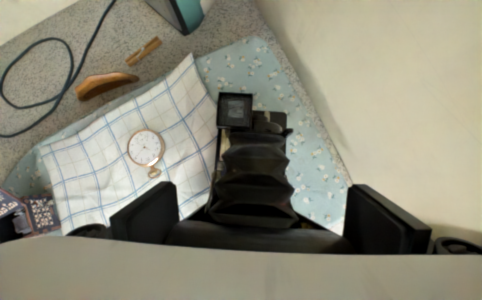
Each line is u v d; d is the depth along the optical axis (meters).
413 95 0.143
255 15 0.332
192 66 0.268
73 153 0.263
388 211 0.060
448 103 0.120
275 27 0.312
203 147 0.253
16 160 0.324
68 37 0.349
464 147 0.120
